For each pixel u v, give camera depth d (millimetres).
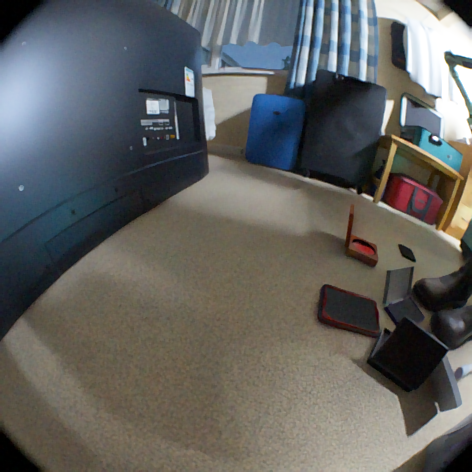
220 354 232
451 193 724
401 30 423
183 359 216
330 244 515
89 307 244
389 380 183
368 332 262
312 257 452
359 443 107
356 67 860
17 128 114
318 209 734
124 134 373
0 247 124
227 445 124
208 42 1133
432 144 665
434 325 239
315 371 216
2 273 125
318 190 982
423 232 766
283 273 392
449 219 832
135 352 208
